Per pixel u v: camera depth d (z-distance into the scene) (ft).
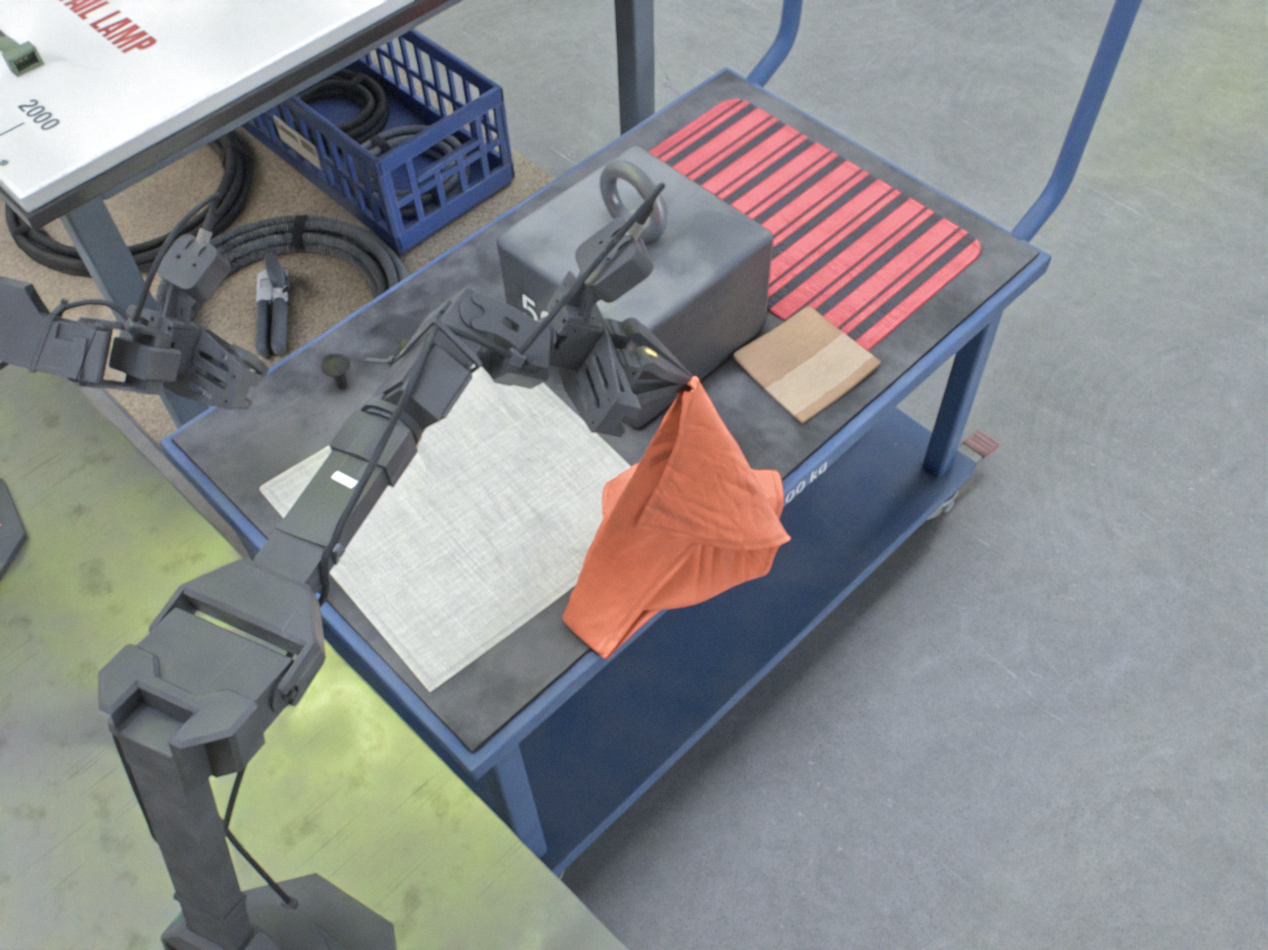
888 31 8.769
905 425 6.016
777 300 4.574
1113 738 5.607
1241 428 6.617
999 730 5.645
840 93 8.376
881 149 8.027
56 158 3.675
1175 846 5.311
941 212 4.844
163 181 6.941
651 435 4.236
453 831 3.552
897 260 4.678
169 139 3.808
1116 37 4.213
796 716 5.714
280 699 2.363
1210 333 7.018
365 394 4.380
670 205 4.184
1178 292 7.211
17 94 3.862
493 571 3.929
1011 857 5.303
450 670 3.727
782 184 4.947
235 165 6.858
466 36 8.875
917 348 4.433
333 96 7.257
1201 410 6.696
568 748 5.081
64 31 4.052
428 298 4.648
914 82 8.423
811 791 5.501
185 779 2.285
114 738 2.455
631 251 2.791
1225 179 7.767
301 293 6.395
